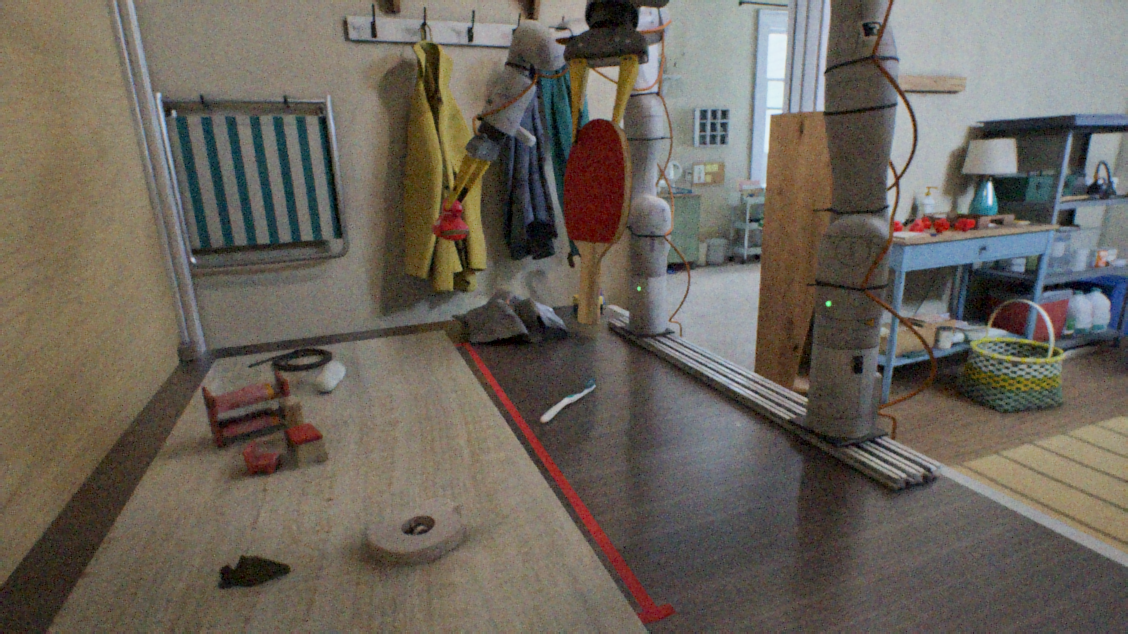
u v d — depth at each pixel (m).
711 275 6.010
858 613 0.575
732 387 1.096
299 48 1.958
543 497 0.789
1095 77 3.479
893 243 2.626
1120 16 3.430
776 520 0.725
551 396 1.132
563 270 2.509
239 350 1.485
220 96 1.910
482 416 1.049
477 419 1.037
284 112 1.987
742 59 6.435
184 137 1.854
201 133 1.868
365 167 2.122
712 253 6.597
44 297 0.824
